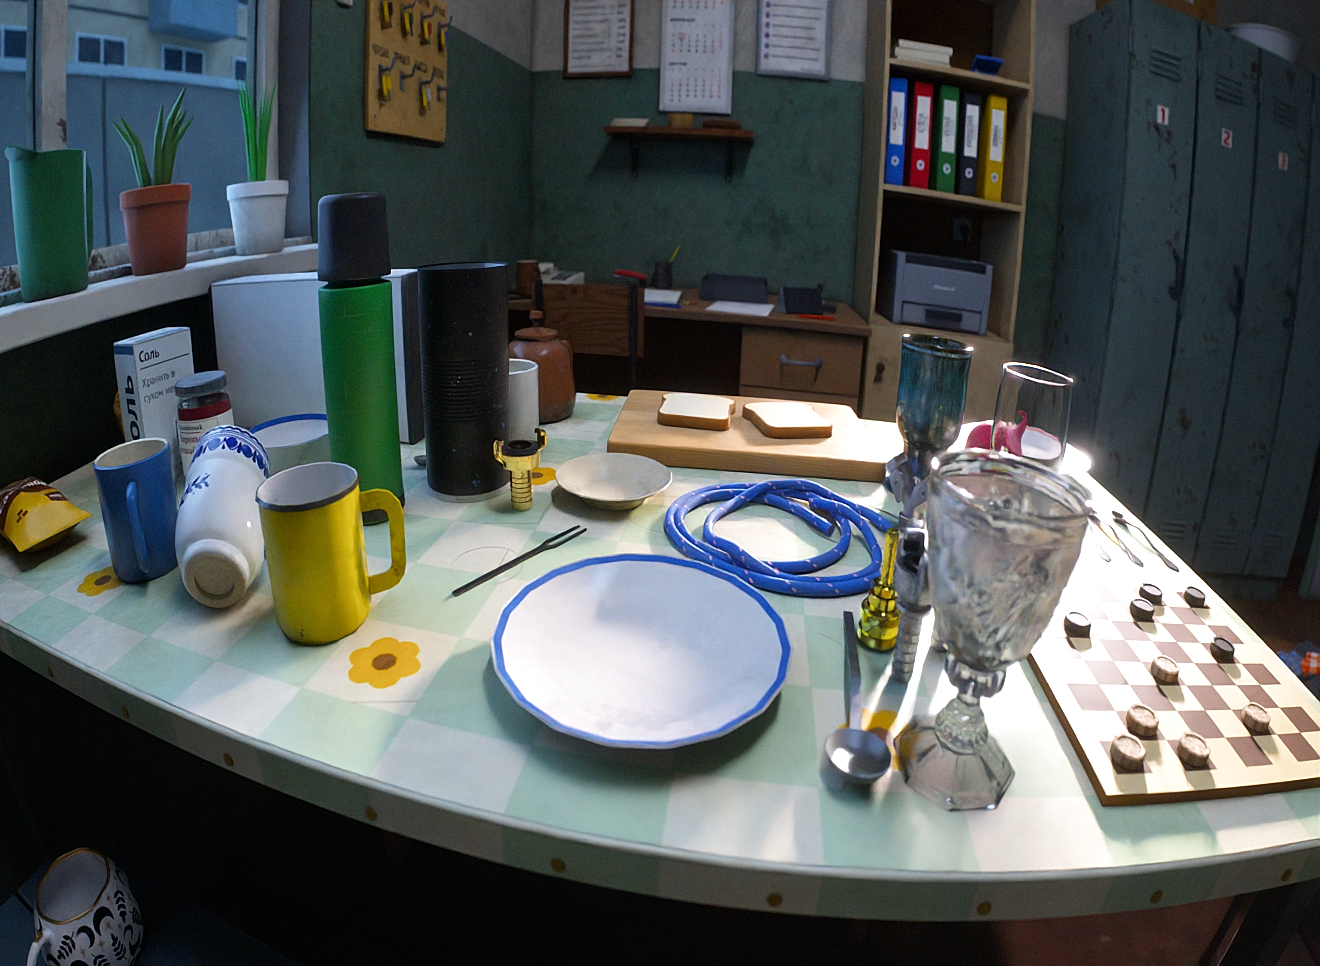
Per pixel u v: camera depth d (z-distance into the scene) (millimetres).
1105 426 2058
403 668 422
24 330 516
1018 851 299
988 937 1045
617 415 978
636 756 368
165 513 485
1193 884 274
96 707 769
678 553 596
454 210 1986
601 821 323
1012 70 2018
